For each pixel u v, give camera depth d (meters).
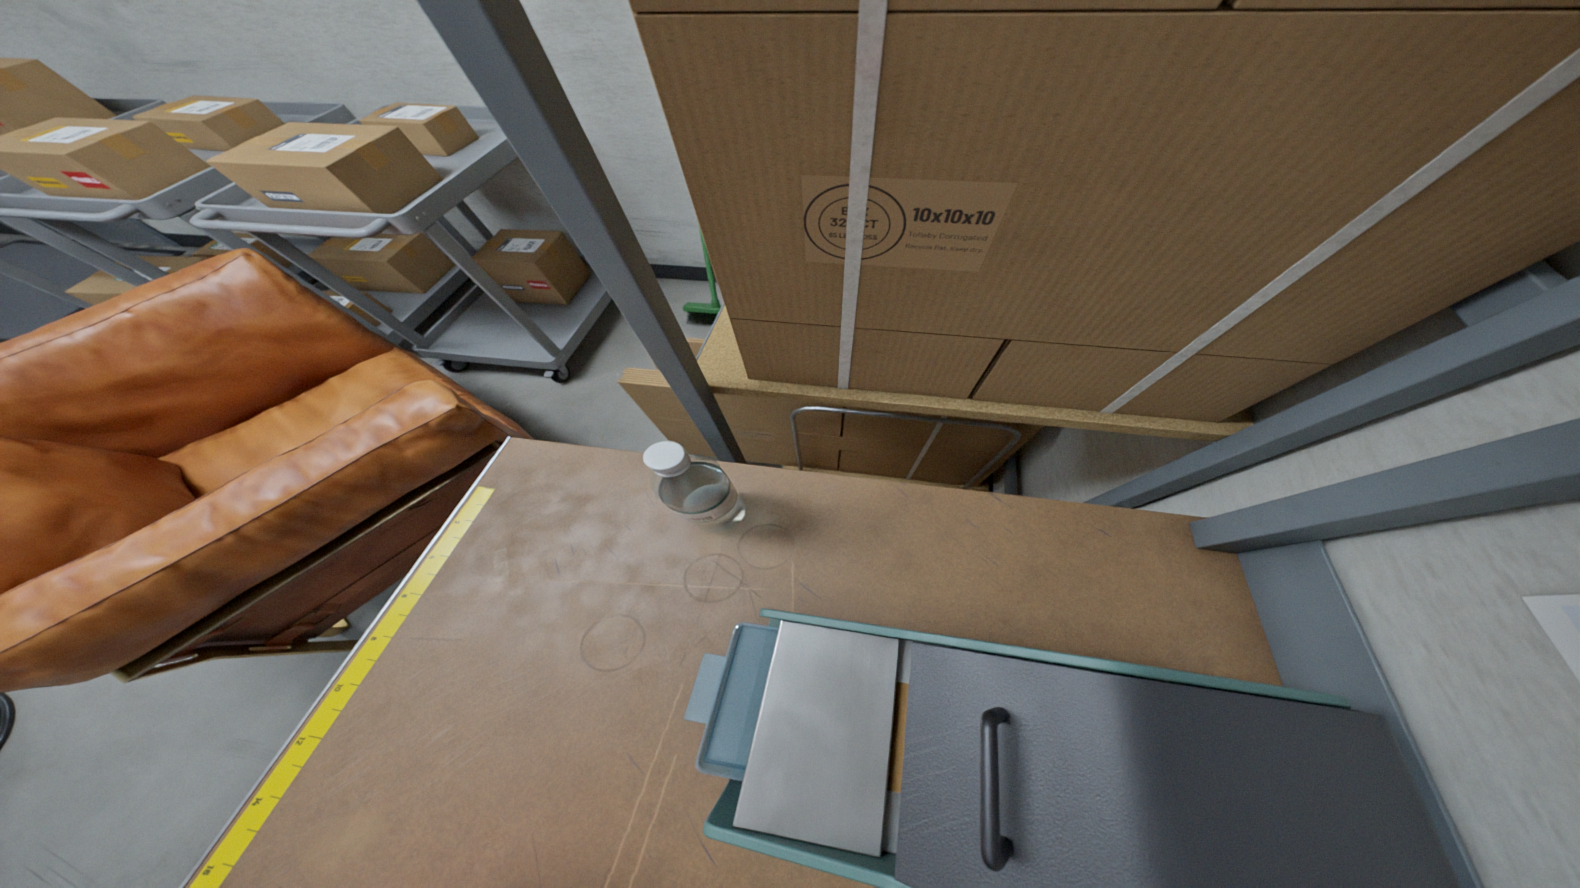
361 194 1.048
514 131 0.240
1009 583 0.467
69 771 1.089
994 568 0.477
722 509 0.438
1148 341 0.383
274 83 1.526
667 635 0.449
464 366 1.835
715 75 0.238
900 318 0.401
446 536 0.519
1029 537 0.495
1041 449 1.052
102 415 1.033
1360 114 0.214
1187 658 0.421
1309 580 0.400
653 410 1.163
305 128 1.103
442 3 0.190
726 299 0.411
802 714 0.315
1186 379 0.424
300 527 0.787
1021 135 0.244
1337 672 0.365
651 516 0.526
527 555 0.503
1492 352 0.287
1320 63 0.199
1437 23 0.182
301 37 1.374
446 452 0.883
